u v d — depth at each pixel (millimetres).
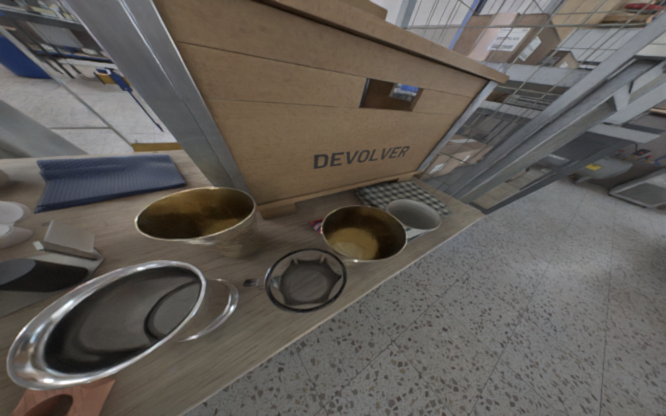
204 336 162
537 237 1263
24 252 194
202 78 112
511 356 641
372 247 227
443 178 726
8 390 123
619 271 1108
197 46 99
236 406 454
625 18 759
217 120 136
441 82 218
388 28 130
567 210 1700
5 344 139
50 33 2356
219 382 141
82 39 3796
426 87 213
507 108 838
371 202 354
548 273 999
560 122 311
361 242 250
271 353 160
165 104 110
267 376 505
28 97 1835
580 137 724
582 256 1170
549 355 663
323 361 549
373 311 690
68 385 80
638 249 1346
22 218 206
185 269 132
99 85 2602
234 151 165
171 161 372
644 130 691
